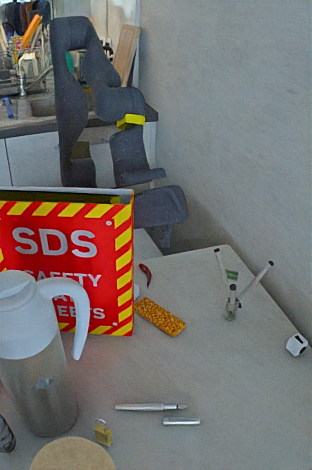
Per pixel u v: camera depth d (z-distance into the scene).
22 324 0.412
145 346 0.735
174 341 0.748
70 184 1.083
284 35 0.675
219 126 1.023
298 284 0.806
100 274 0.655
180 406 0.617
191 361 0.708
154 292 0.863
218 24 0.901
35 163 1.438
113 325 0.735
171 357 0.715
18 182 1.459
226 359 0.713
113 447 0.558
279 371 0.688
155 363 0.702
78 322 0.525
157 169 0.693
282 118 0.752
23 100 1.629
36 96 1.685
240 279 0.909
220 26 0.894
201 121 1.124
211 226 1.197
